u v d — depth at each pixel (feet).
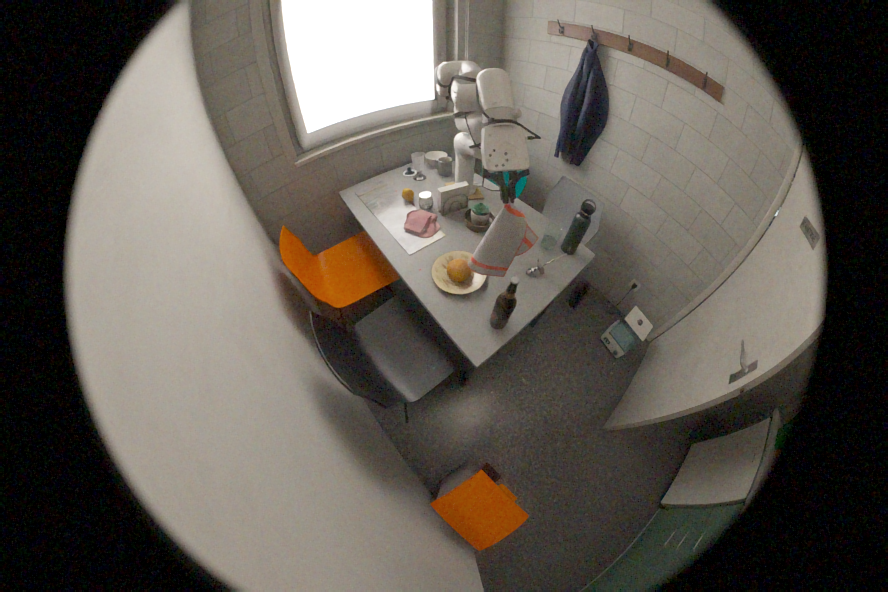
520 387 4.115
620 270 4.593
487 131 1.370
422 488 2.762
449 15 2.754
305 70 2.421
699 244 2.578
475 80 1.450
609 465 2.826
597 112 3.159
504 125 1.344
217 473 0.371
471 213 3.180
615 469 2.730
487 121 1.358
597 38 2.033
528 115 4.514
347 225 4.945
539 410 3.798
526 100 4.282
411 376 2.923
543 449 3.304
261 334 1.703
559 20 2.273
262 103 2.168
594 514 2.169
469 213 3.431
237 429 0.714
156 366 0.375
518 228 1.721
